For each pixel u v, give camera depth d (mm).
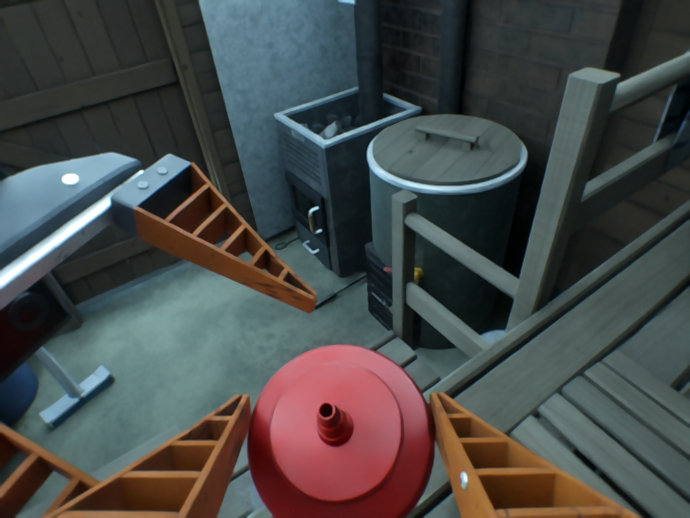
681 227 866
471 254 848
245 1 1794
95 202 176
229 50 1858
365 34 1795
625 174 694
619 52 1292
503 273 799
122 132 1915
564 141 562
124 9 1690
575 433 484
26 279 151
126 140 1941
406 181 1401
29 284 153
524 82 1528
